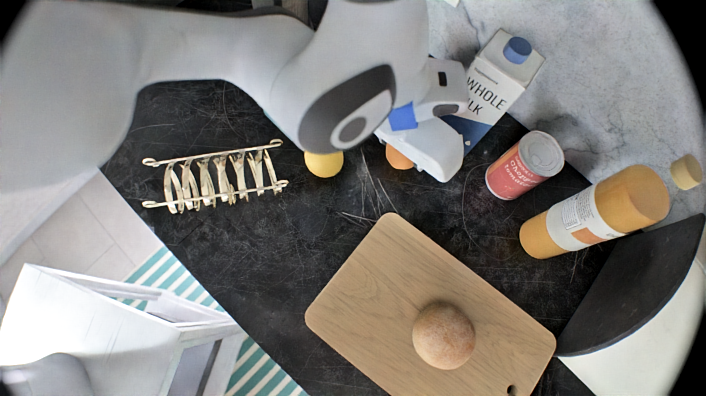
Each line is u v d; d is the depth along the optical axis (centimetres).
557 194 56.9
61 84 13.4
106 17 16.5
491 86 39.6
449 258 50.4
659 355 36.0
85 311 58.6
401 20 25.5
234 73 32.8
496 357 46.3
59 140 14.4
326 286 48.0
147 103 57.6
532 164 46.1
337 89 27.1
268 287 49.2
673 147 41.5
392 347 46.0
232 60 31.5
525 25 46.6
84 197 142.6
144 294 107.9
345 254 51.4
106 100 15.9
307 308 48.6
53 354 54.4
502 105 40.8
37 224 135.5
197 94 58.7
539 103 54.8
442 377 45.1
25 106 12.4
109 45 15.8
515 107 59.3
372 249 50.1
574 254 53.7
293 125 29.0
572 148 56.2
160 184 53.1
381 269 49.3
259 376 125.0
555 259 53.2
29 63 12.1
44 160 14.4
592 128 50.5
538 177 46.5
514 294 51.0
